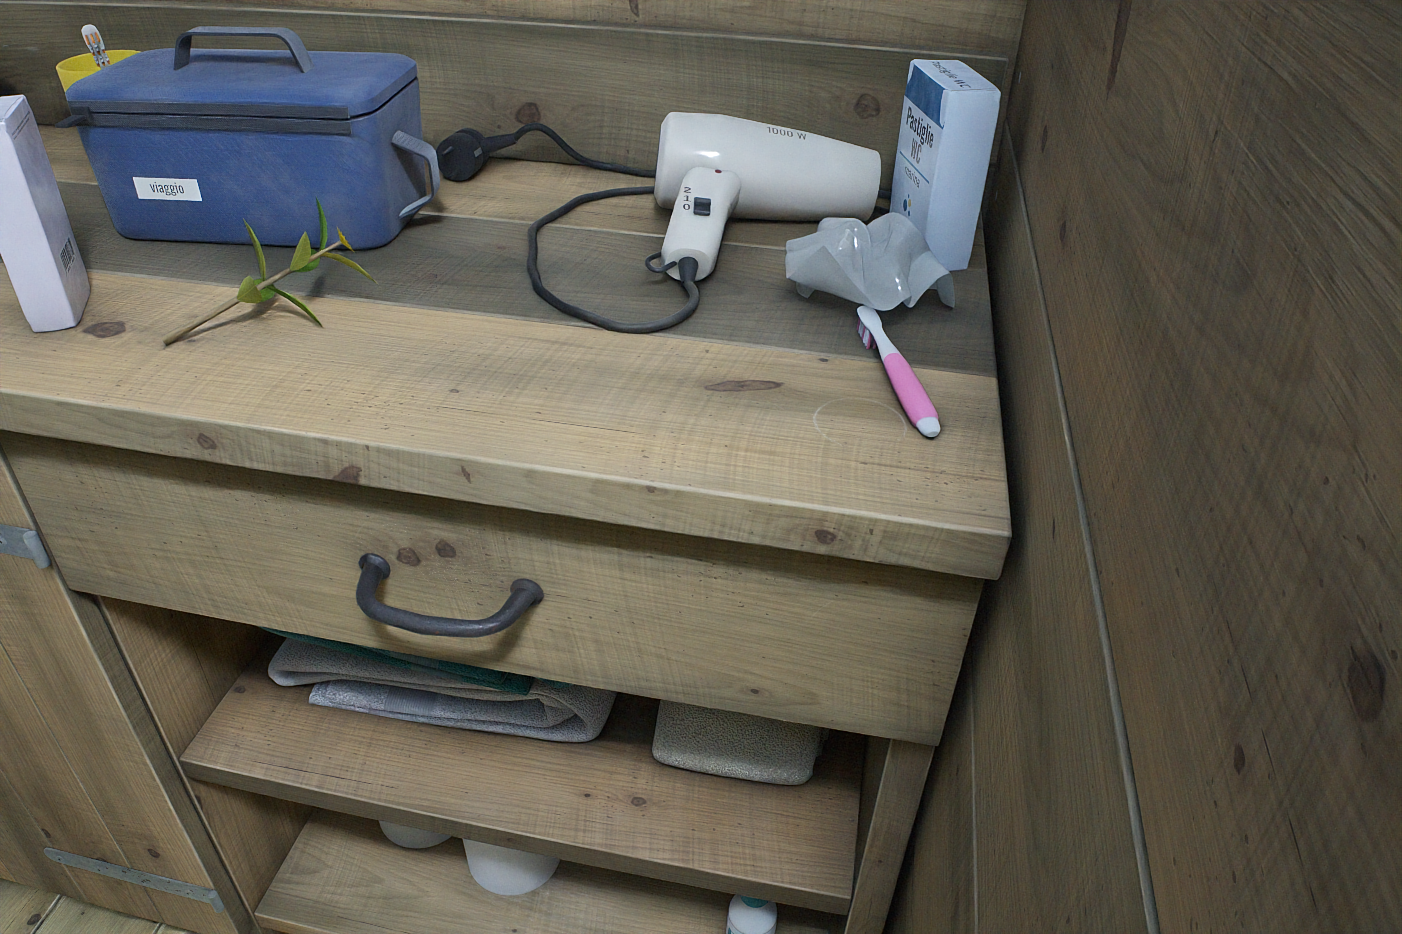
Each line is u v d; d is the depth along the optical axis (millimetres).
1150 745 262
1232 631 220
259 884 1015
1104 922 277
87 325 621
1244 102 255
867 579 538
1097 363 382
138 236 723
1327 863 164
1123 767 283
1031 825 381
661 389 572
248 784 851
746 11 789
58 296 602
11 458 625
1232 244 252
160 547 646
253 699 909
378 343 608
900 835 702
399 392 563
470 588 606
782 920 1021
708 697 621
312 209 696
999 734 472
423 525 583
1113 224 384
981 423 552
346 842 1080
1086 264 424
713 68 799
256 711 898
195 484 603
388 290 667
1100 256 399
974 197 679
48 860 988
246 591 654
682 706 867
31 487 638
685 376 585
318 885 1037
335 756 861
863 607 551
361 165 676
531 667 639
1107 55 432
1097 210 415
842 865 788
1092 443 373
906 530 485
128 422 551
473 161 822
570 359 597
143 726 806
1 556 691
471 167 826
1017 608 474
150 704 808
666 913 1025
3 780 902
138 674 788
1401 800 146
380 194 697
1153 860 247
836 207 753
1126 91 388
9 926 1079
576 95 834
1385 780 151
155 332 615
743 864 788
